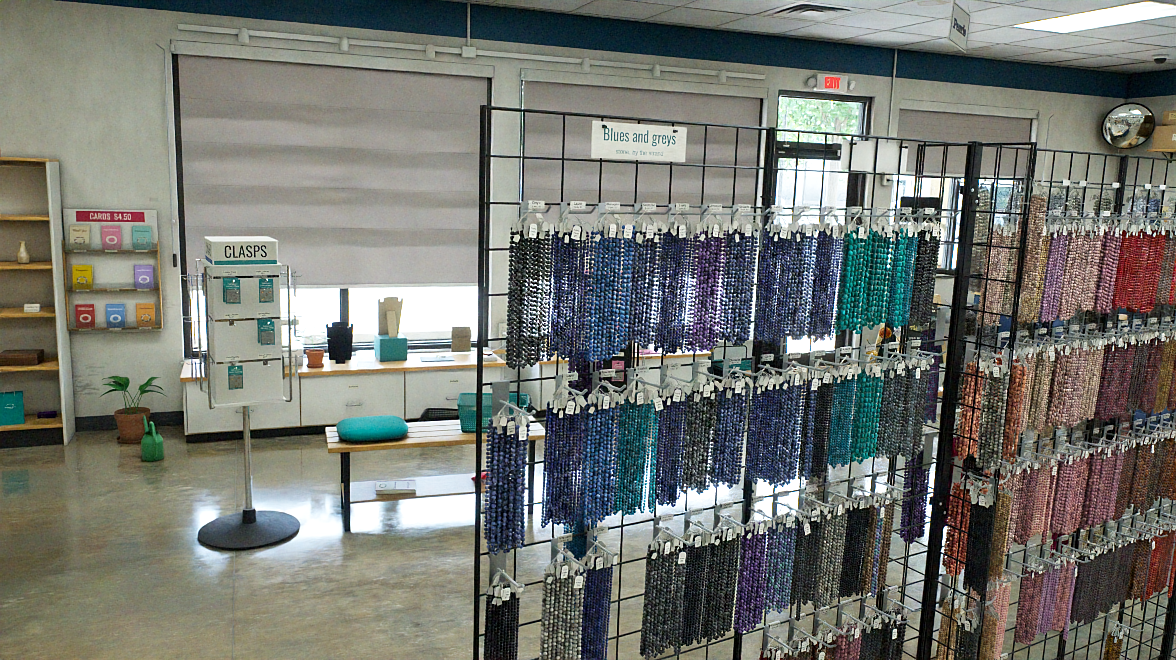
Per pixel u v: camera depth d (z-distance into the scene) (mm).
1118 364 2409
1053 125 8721
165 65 5706
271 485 5076
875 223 1853
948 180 10643
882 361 1926
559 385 1551
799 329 1792
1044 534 2266
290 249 6317
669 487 1699
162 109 5838
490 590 1513
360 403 6104
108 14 5639
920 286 1961
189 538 4318
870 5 6058
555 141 6918
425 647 3400
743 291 1695
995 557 2062
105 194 5796
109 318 5864
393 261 6599
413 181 6563
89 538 4279
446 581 3956
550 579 1567
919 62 8009
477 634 1544
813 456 1870
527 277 1454
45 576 3874
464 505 4870
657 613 1732
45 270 5731
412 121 6492
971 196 2036
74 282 5751
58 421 5701
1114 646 2657
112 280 5866
